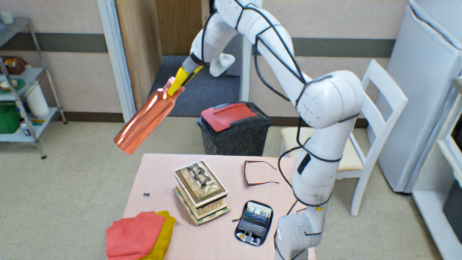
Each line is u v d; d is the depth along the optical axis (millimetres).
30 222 2187
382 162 2482
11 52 2596
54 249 2042
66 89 2788
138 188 1440
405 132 2172
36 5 2367
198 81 3502
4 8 2387
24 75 2548
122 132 1055
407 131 2150
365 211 2266
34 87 2479
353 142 2098
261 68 2615
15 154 2665
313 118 632
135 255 1160
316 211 823
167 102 1039
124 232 1239
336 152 717
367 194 2377
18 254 2016
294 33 2435
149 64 3282
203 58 880
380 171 2546
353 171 1969
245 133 2193
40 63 2647
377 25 2380
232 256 1204
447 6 1755
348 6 2306
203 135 2323
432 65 1887
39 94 2658
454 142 1824
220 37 837
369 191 2398
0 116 2477
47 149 2710
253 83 2699
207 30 845
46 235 2115
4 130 2570
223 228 1292
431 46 1892
